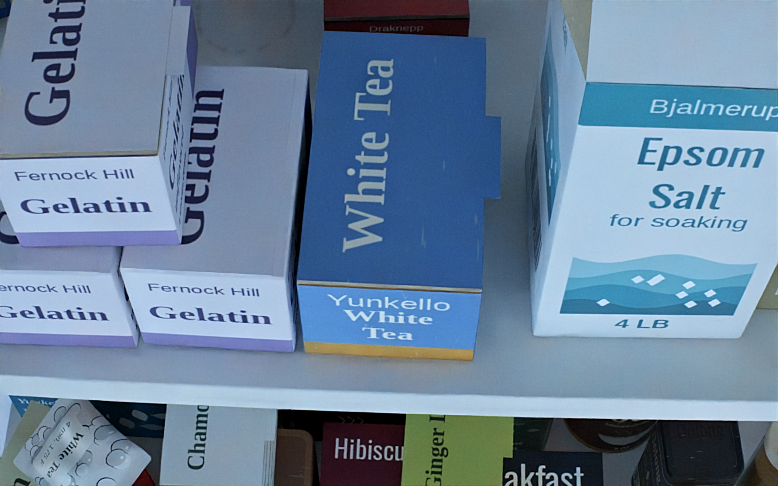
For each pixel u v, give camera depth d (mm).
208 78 520
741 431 1078
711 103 394
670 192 437
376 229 486
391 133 509
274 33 611
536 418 999
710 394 515
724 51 387
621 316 512
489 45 608
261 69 523
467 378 518
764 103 393
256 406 529
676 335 525
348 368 520
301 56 603
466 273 476
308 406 527
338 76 523
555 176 458
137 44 452
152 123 434
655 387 516
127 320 504
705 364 522
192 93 511
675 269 480
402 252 481
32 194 447
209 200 489
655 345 526
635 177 430
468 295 476
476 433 861
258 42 608
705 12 386
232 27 613
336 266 477
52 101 439
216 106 513
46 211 457
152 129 432
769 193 436
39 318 503
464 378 518
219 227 483
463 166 501
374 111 514
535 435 1027
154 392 522
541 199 503
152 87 442
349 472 929
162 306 495
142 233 471
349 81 522
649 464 982
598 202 443
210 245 479
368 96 518
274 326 504
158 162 433
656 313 509
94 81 443
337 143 506
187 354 523
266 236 481
